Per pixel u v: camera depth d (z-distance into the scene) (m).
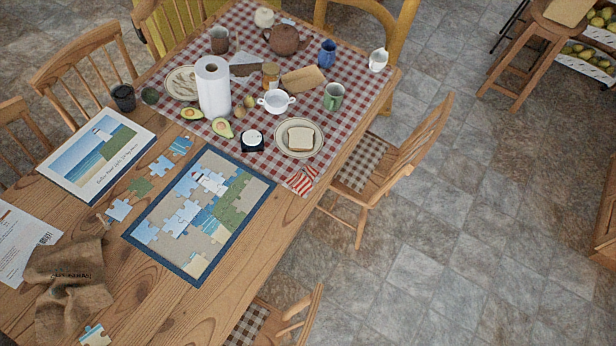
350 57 1.936
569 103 3.002
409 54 3.088
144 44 2.864
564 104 2.991
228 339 1.512
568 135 2.844
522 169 2.656
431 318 2.115
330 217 2.344
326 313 2.074
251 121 1.690
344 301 2.113
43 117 2.481
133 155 1.505
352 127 1.728
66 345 1.213
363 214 1.983
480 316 2.146
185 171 1.534
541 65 2.562
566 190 2.608
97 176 1.448
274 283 2.122
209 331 1.272
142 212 1.435
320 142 1.650
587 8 2.215
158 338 1.248
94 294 1.246
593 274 2.334
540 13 2.369
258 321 1.561
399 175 1.596
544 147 2.767
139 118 1.642
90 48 1.662
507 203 2.514
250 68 1.817
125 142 1.529
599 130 2.898
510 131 2.808
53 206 1.423
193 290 1.329
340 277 2.174
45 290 1.283
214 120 1.627
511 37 3.311
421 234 2.349
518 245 2.377
